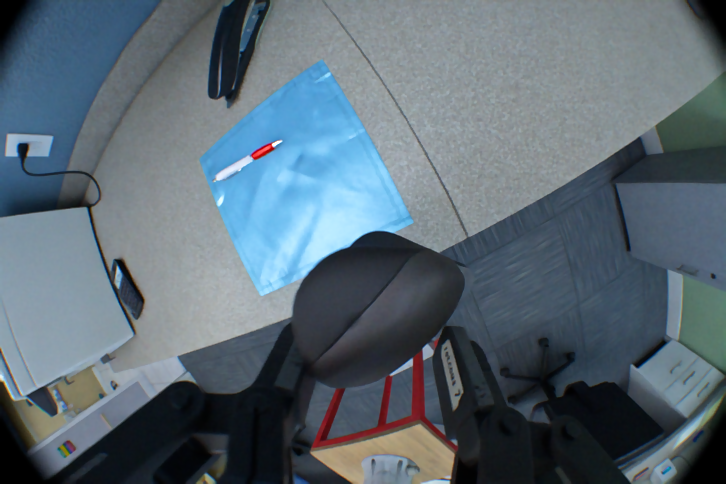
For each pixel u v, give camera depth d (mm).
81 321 328
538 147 240
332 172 294
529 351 1142
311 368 56
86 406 2255
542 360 1131
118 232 422
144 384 2039
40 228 283
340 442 499
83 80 227
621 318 979
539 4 200
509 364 1177
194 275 370
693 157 435
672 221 532
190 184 345
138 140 366
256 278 339
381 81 267
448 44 242
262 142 307
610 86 198
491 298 1152
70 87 211
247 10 246
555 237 1039
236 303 357
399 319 53
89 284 390
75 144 318
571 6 186
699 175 354
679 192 457
